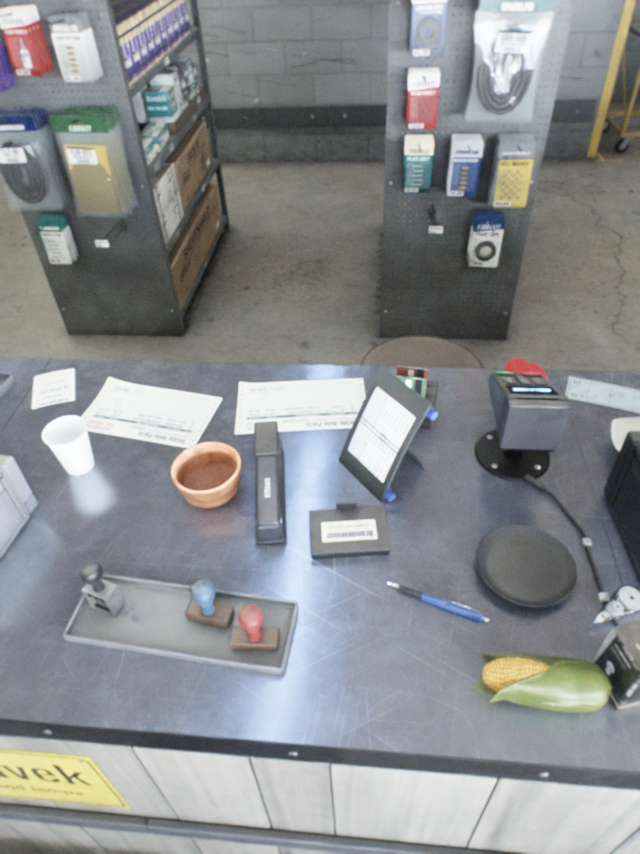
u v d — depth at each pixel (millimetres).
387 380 951
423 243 2663
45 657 801
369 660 779
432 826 875
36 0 2157
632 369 2755
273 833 955
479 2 1975
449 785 752
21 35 2144
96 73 2239
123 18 2389
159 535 939
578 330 2992
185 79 3079
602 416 1089
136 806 948
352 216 4043
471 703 734
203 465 1021
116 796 914
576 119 4384
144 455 1067
